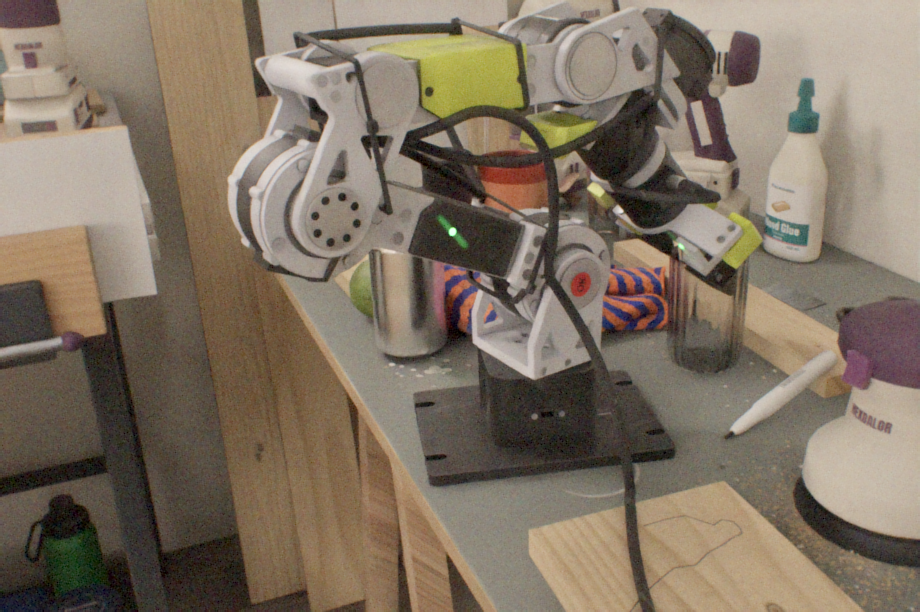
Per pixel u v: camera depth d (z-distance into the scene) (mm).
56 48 1154
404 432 748
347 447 1654
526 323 745
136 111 1552
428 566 1178
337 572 1676
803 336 837
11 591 1755
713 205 734
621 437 608
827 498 604
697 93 716
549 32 613
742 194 1121
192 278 1682
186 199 1517
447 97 571
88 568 1536
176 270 1667
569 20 615
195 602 1713
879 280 998
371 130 537
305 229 538
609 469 690
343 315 964
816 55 1074
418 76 559
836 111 1061
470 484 679
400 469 715
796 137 1016
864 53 1008
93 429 1708
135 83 1537
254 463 1647
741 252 696
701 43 681
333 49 545
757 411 730
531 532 594
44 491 1713
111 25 1494
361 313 967
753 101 1190
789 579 545
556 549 578
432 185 1055
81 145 852
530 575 586
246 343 1600
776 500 648
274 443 1653
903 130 978
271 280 1572
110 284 904
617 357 855
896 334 565
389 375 839
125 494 1069
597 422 732
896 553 581
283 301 1584
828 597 530
